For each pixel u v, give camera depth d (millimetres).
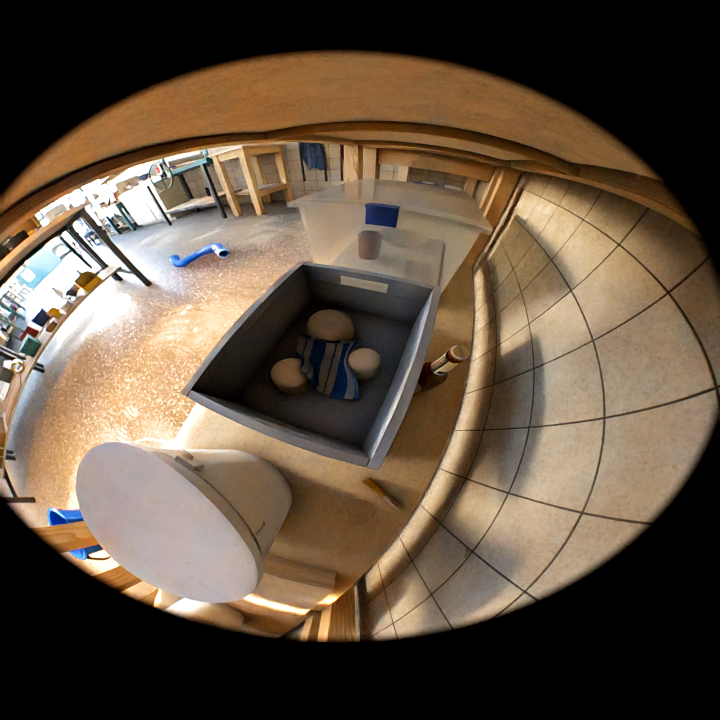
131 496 102
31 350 485
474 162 419
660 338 70
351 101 61
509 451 269
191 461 162
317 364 443
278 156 1158
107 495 93
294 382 368
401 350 463
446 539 207
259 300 358
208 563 66
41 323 644
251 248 1143
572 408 187
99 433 496
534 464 194
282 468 336
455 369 445
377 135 279
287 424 346
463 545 161
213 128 93
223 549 82
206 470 172
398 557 248
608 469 76
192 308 856
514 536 108
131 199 1529
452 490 338
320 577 150
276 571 148
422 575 138
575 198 173
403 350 463
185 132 77
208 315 822
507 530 128
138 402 593
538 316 354
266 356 452
